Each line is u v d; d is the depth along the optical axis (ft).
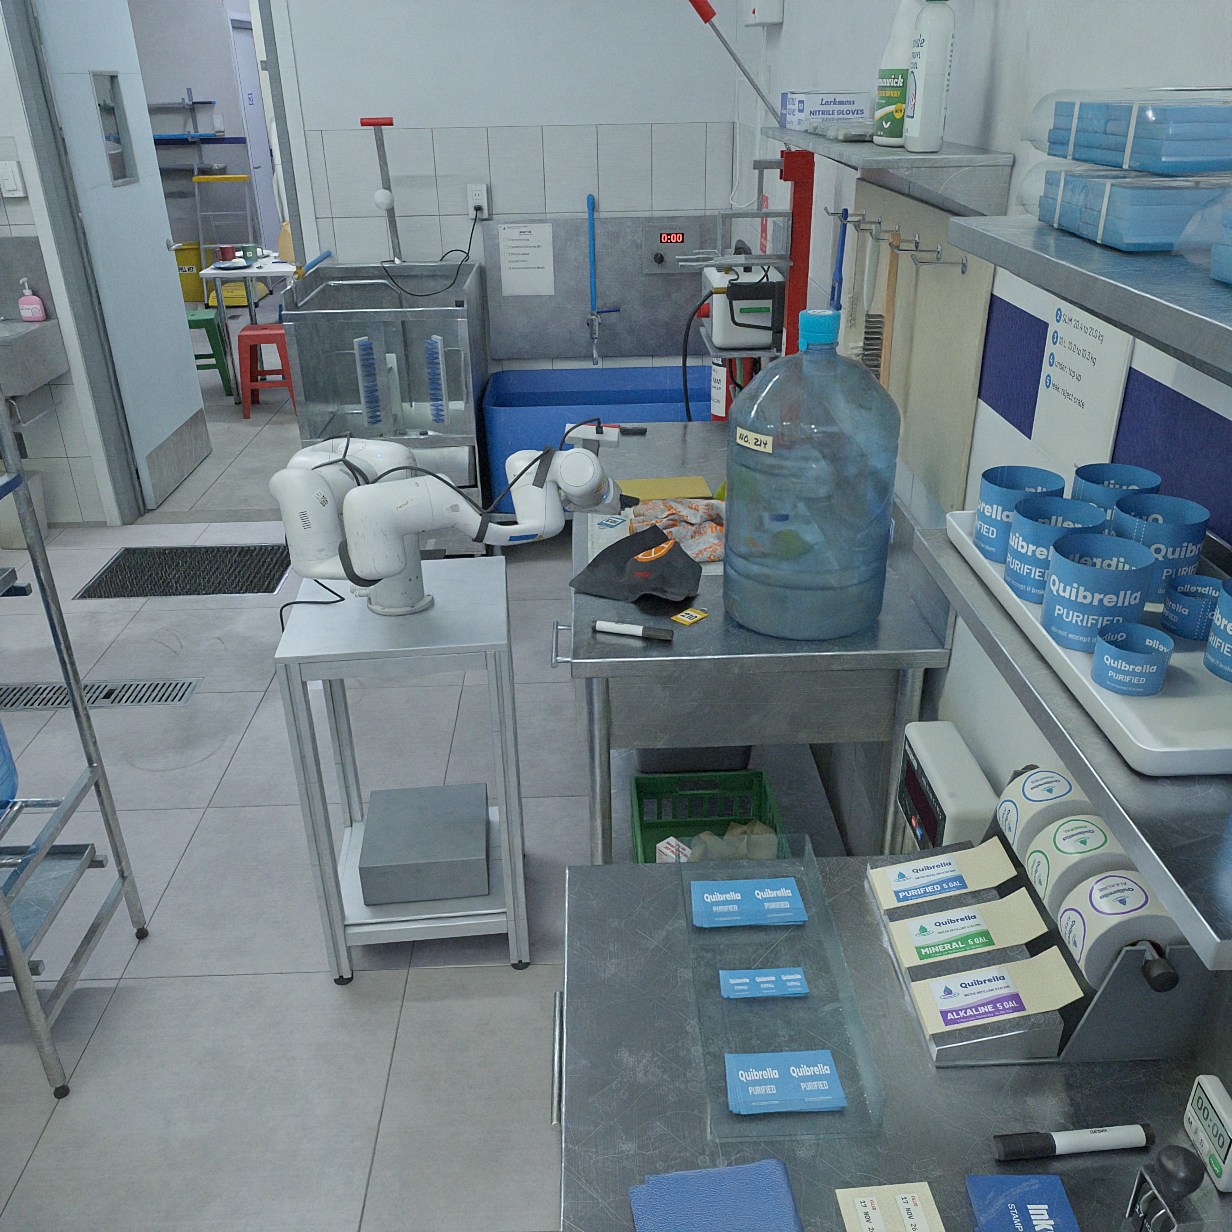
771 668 5.704
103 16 14.493
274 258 21.007
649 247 13.619
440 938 7.845
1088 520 3.082
